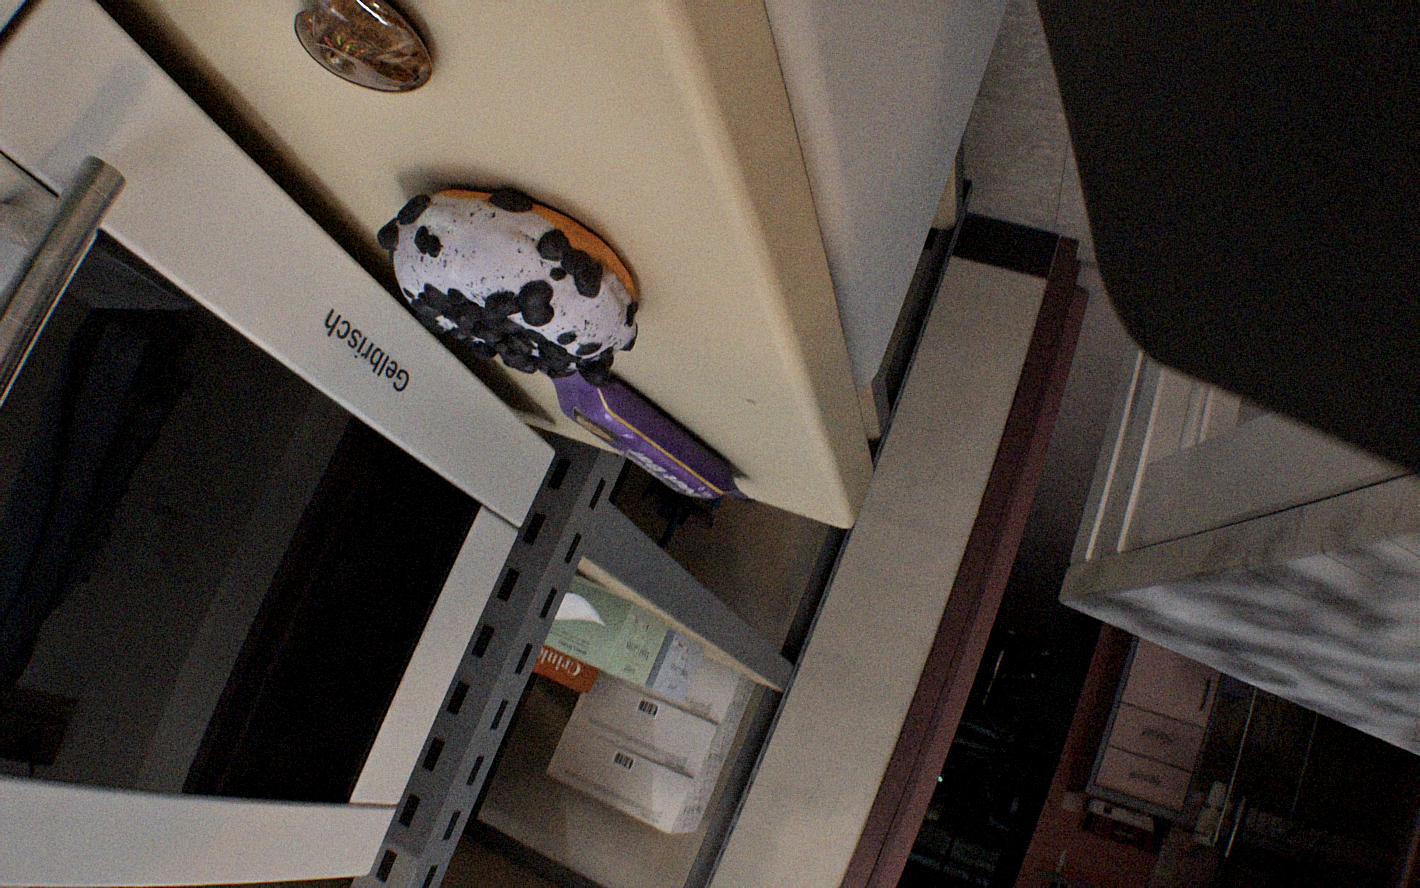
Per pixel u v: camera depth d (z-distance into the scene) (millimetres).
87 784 250
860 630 1425
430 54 192
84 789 248
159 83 215
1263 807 2980
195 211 241
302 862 366
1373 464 190
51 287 167
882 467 1520
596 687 1218
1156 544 290
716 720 1168
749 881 1313
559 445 562
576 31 166
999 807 11485
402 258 250
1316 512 204
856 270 359
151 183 223
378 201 289
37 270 164
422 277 246
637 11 154
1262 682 332
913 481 1497
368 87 197
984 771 7194
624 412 365
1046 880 3115
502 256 234
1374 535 179
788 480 411
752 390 319
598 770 1172
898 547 1461
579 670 1156
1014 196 1548
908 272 450
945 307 1604
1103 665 3372
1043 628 4689
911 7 325
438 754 503
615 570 630
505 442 437
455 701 513
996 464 1463
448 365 379
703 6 161
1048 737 9992
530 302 236
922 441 1520
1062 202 1503
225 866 319
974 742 5848
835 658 1417
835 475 384
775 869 1311
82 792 247
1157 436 321
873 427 1396
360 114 233
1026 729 10026
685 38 161
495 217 235
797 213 243
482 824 1362
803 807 1339
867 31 285
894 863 1403
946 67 407
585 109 192
